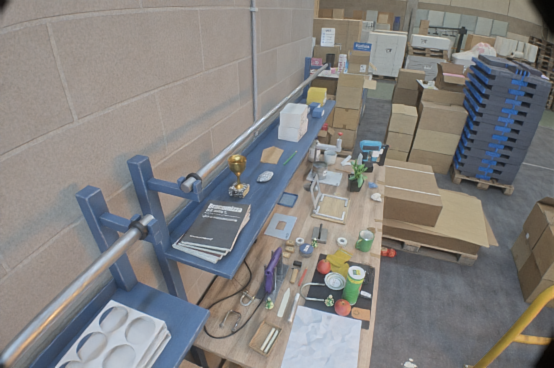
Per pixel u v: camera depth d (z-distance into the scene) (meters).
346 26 6.602
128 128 0.677
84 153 0.574
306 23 1.954
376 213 1.721
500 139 3.171
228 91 1.111
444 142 3.660
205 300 1.210
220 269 0.758
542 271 1.929
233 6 1.005
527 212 3.120
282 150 1.368
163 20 0.701
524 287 2.152
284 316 1.148
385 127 5.373
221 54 1.005
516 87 2.827
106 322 0.585
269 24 1.350
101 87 0.578
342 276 1.286
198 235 0.818
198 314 0.644
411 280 2.359
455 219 2.522
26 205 0.472
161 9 0.684
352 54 5.602
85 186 0.592
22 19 0.387
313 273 1.336
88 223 0.575
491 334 1.883
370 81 4.035
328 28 6.548
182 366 0.968
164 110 0.787
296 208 1.762
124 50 0.611
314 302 1.199
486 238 2.296
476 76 3.626
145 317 0.587
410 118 3.618
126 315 0.603
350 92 3.772
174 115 0.833
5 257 0.444
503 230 2.863
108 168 0.644
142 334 0.567
